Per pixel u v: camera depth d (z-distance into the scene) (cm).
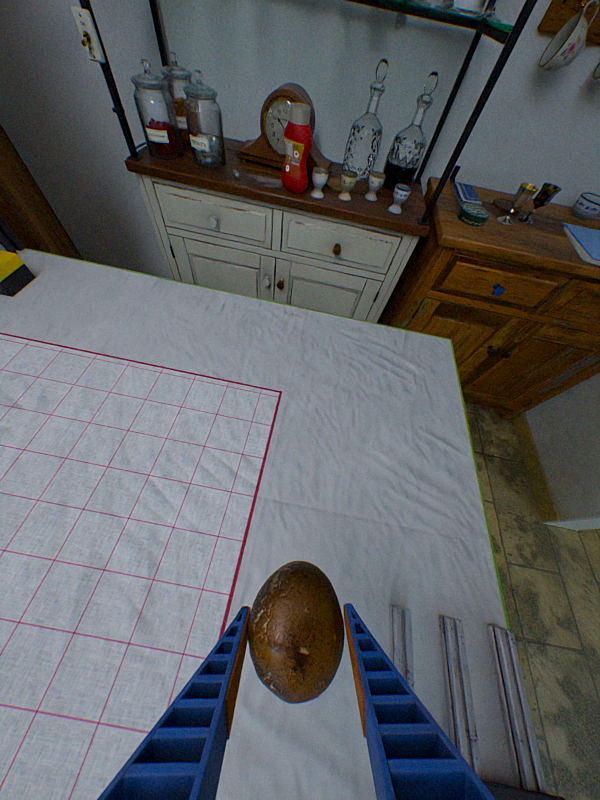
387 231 83.4
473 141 88.7
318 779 26.0
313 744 27.2
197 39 81.2
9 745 24.9
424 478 43.4
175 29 80.4
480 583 36.5
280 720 27.7
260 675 13.3
